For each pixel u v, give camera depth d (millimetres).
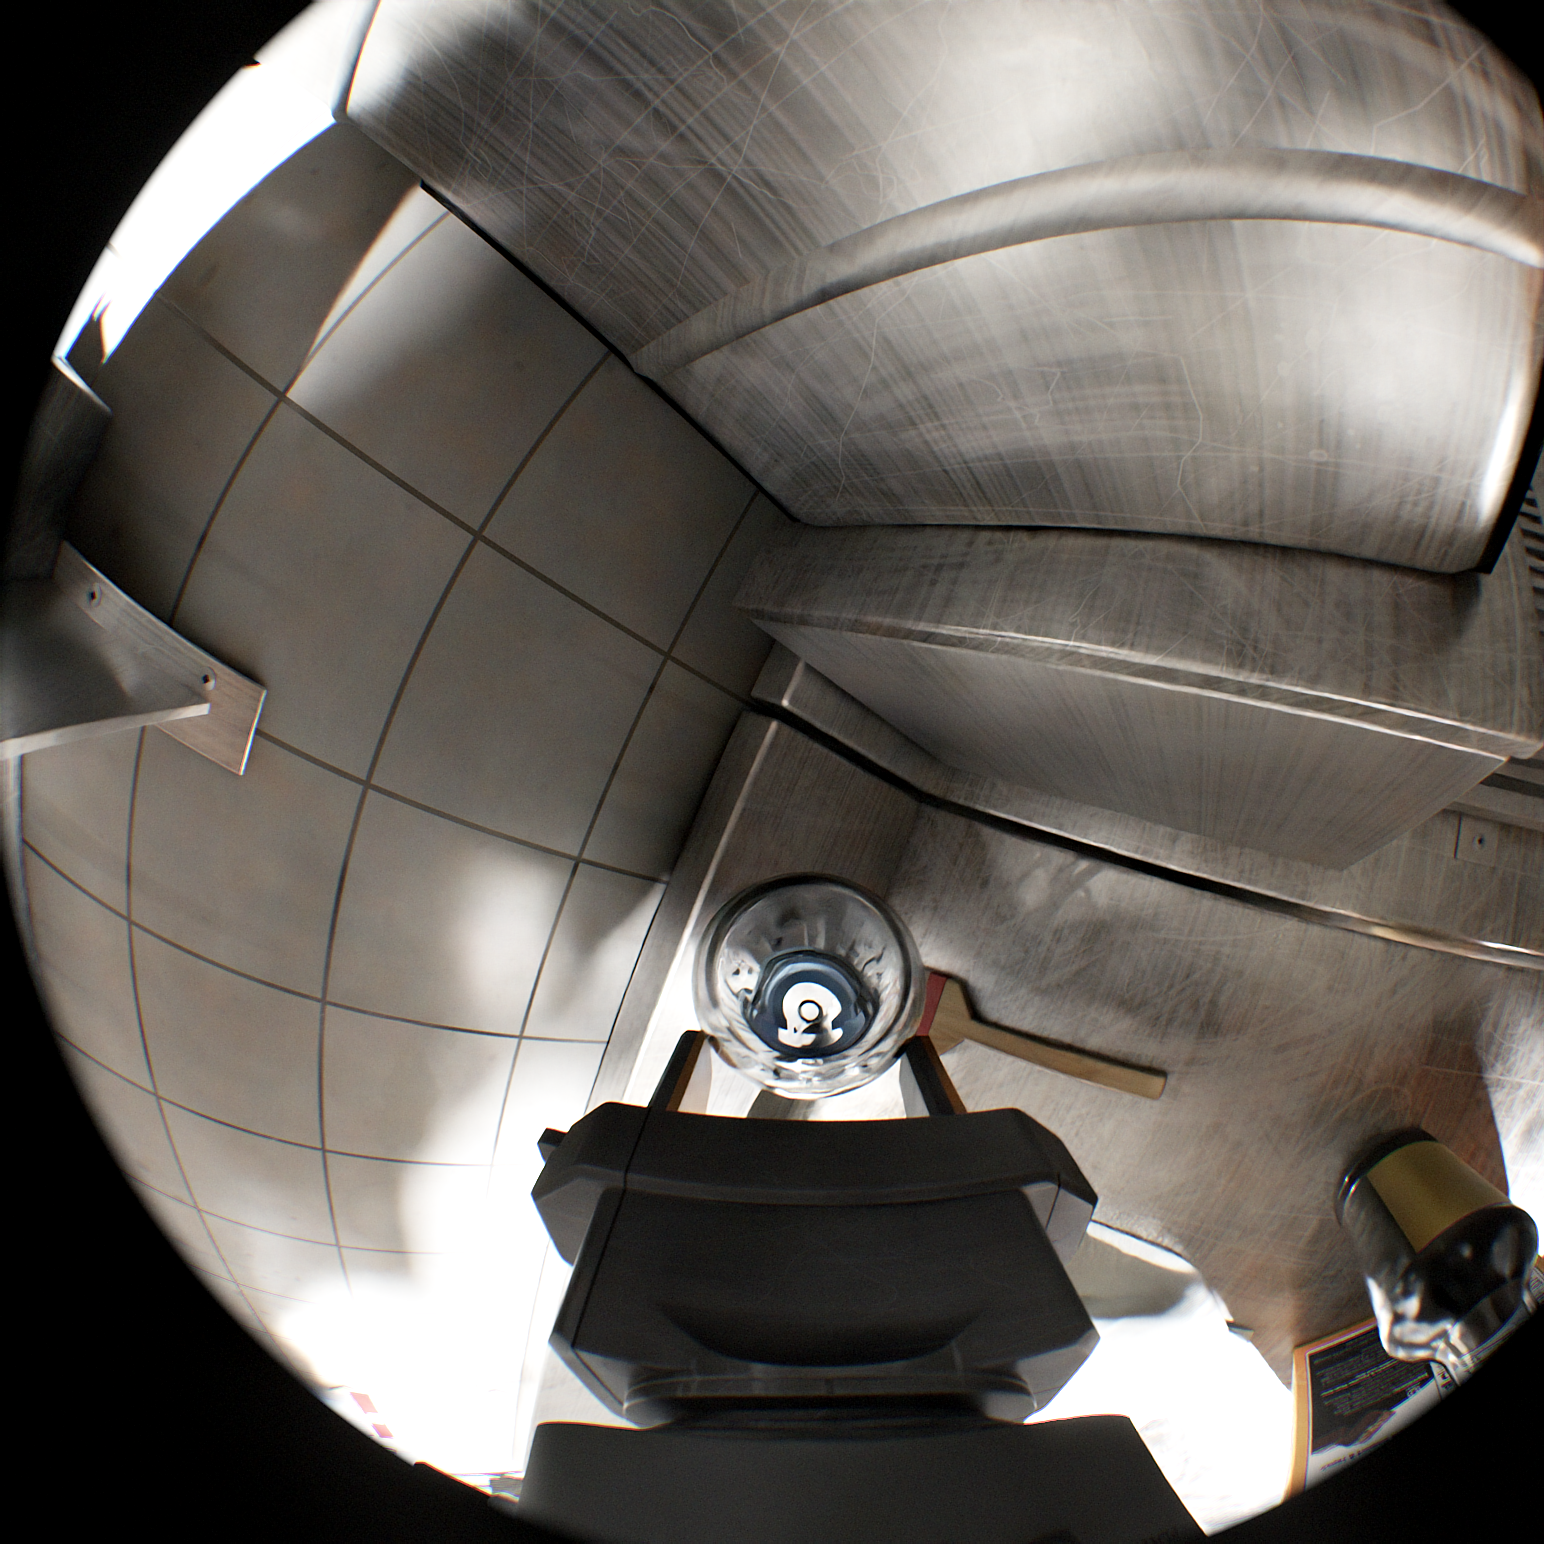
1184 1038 225
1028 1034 270
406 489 135
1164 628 120
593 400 182
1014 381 101
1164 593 123
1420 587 85
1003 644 146
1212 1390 82
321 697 122
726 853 244
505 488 165
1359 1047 169
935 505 158
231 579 86
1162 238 57
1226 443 89
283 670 109
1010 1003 283
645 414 202
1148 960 255
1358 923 213
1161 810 249
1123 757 195
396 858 149
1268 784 155
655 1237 56
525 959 196
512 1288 159
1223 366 74
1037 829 325
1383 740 95
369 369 109
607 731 219
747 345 118
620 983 238
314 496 107
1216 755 153
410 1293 96
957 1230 65
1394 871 196
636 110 54
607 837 226
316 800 122
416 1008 152
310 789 120
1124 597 129
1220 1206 166
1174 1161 194
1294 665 99
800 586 197
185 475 60
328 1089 109
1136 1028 242
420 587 147
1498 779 168
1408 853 195
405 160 55
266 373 76
